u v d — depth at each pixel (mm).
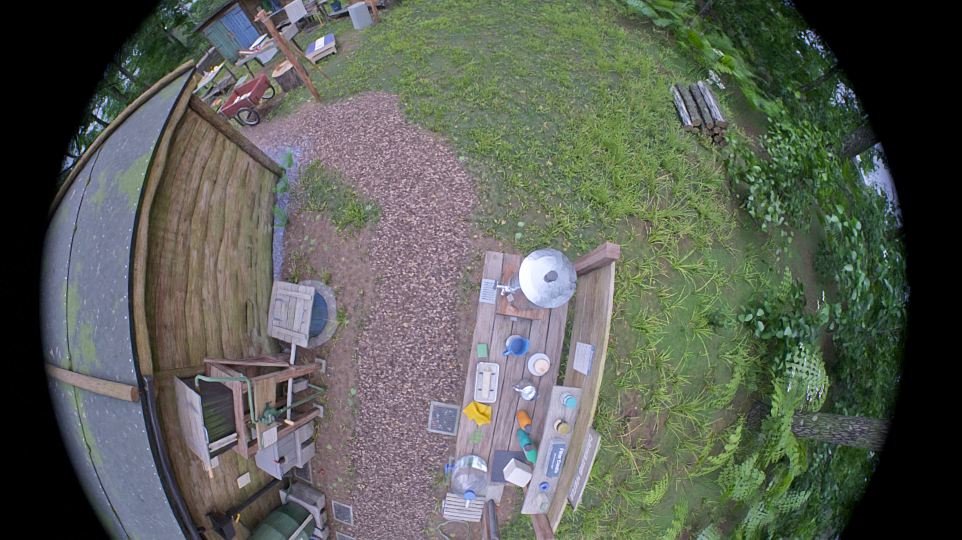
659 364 2195
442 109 2538
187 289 1135
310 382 2281
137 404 400
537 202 2433
